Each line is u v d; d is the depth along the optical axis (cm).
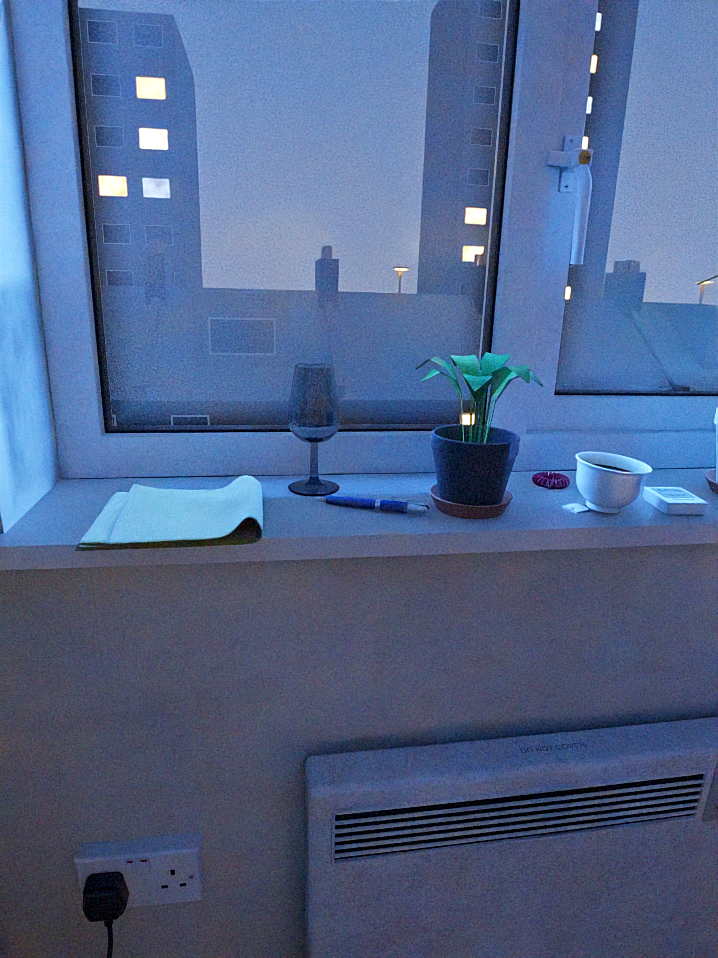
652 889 80.3
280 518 67.6
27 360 68.2
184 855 73.4
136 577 64.9
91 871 72.0
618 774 72.9
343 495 75.8
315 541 63.1
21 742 68.6
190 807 74.8
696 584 76.8
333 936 73.6
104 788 72.1
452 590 71.4
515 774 70.5
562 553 72.3
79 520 65.2
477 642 74.2
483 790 70.3
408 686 74.5
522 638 75.0
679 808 76.3
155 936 80.2
